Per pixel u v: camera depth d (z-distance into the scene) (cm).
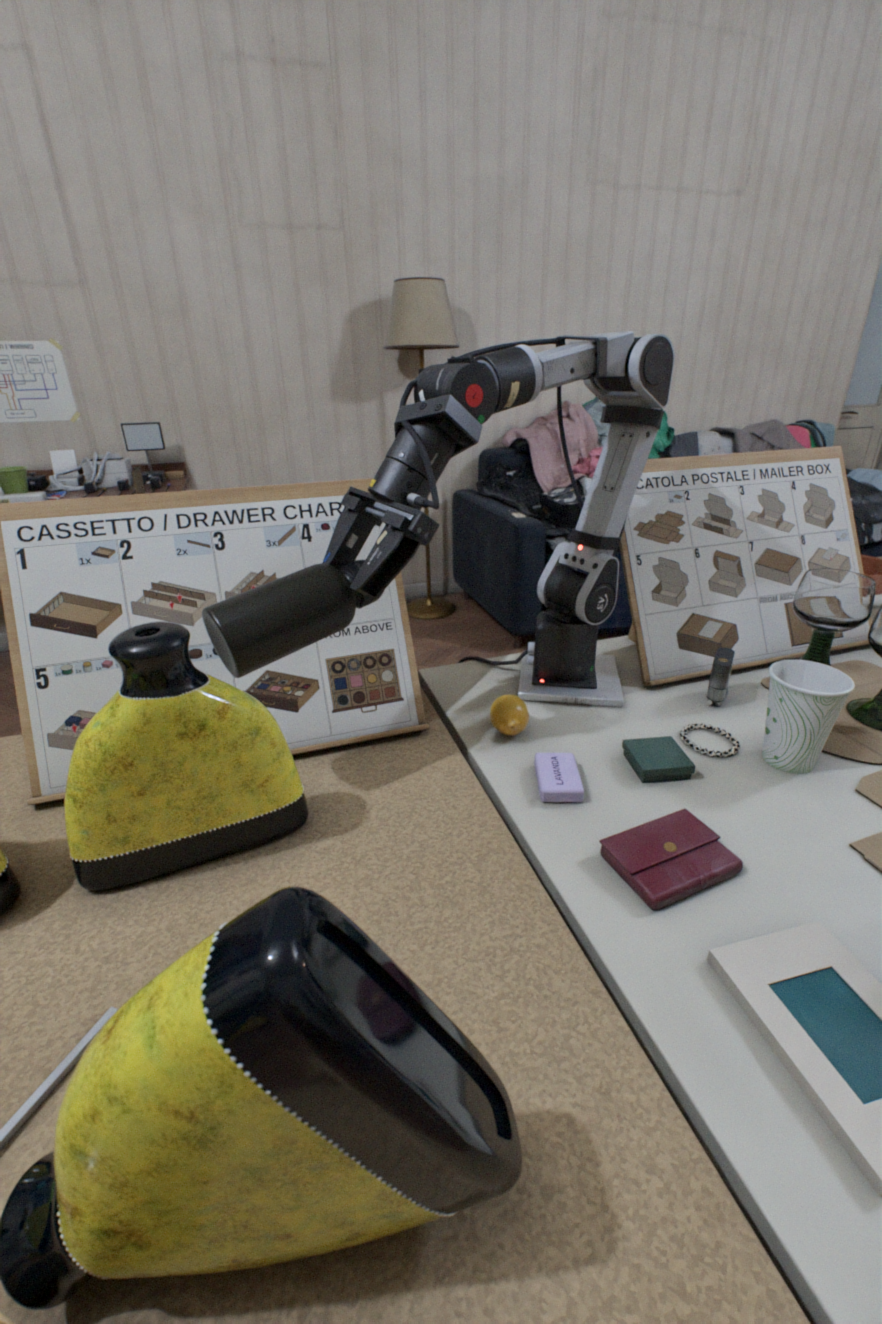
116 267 236.9
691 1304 28.8
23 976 45.2
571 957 45.9
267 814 55.6
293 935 22.7
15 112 210.9
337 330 270.4
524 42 248.7
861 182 319.8
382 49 235.3
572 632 79.9
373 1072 23.1
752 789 63.7
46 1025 41.7
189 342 254.6
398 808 61.9
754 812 60.4
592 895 51.2
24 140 214.4
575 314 300.8
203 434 270.5
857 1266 29.9
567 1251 30.6
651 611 85.2
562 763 65.5
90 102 215.7
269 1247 27.2
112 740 47.2
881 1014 40.2
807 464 94.7
